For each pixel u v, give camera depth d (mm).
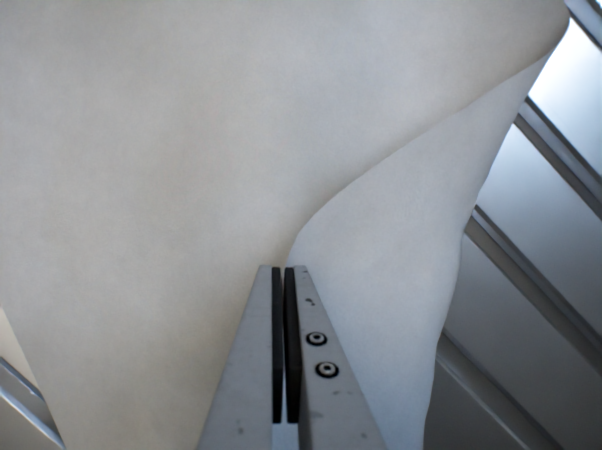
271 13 133
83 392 163
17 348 167
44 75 153
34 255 158
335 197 100
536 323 176
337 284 115
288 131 130
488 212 171
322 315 82
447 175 111
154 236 140
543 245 174
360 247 111
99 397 160
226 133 131
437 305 123
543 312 189
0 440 170
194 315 136
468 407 178
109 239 147
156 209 139
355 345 117
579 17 176
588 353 191
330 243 107
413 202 110
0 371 175
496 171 170
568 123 170
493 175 170
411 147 101
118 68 144
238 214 129
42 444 171
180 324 139
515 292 175
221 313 132
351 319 117
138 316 146
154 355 146
